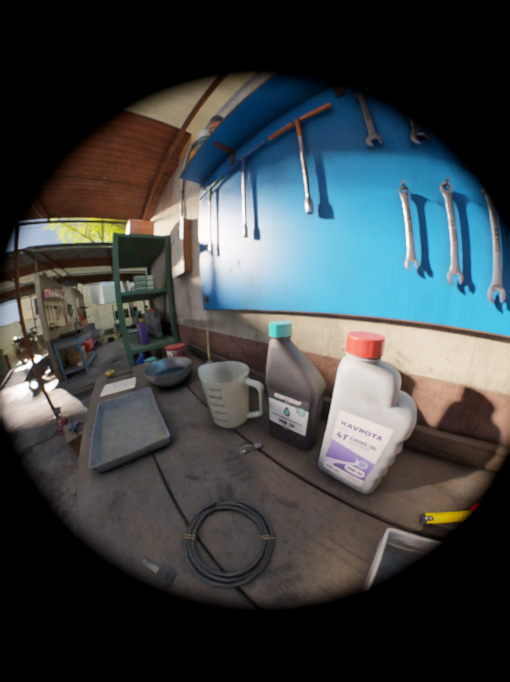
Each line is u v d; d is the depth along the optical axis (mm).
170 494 182
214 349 730
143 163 702
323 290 309
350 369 169
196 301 763
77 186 584
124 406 394
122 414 357
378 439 147
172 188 789
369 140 132
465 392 156
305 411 252
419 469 170
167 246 895
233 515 160
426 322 189
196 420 373
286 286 369
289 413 276
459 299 142
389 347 255
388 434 137
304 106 163
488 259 92
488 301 107
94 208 975
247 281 456
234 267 482
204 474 228
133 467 213
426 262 166
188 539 114
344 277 272
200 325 784
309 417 252
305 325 378
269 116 211
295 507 170
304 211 284
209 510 161
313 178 242
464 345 154
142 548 86
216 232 508
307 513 158
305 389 242
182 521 141
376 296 240
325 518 146
